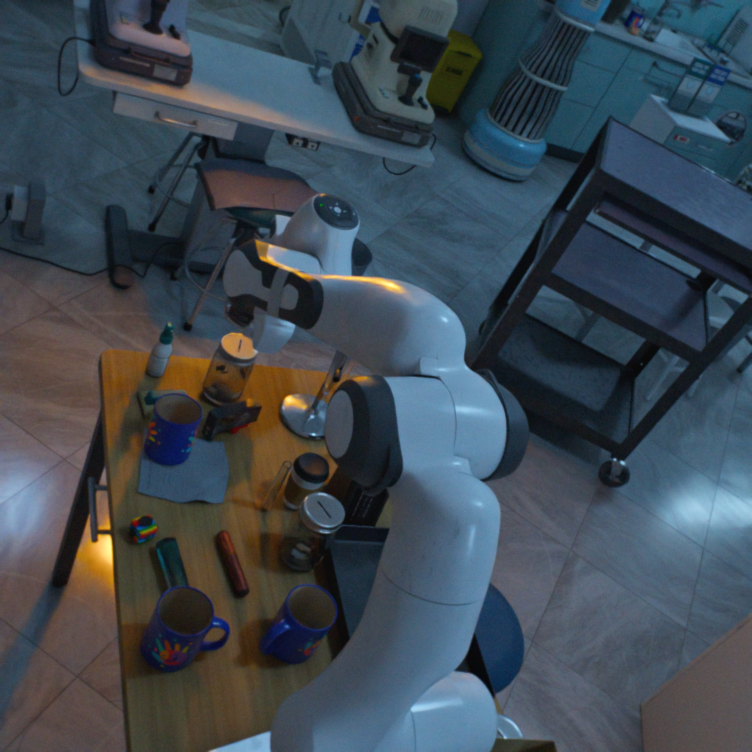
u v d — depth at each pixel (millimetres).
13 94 3580
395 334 889
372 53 2837
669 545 3167
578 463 3307
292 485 1512
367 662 844
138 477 1467
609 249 3196
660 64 5301
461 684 935
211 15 5053
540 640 2581
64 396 2520
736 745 2073
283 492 1574
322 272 1171
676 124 3467
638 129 3662
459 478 826
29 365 2551
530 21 4898
